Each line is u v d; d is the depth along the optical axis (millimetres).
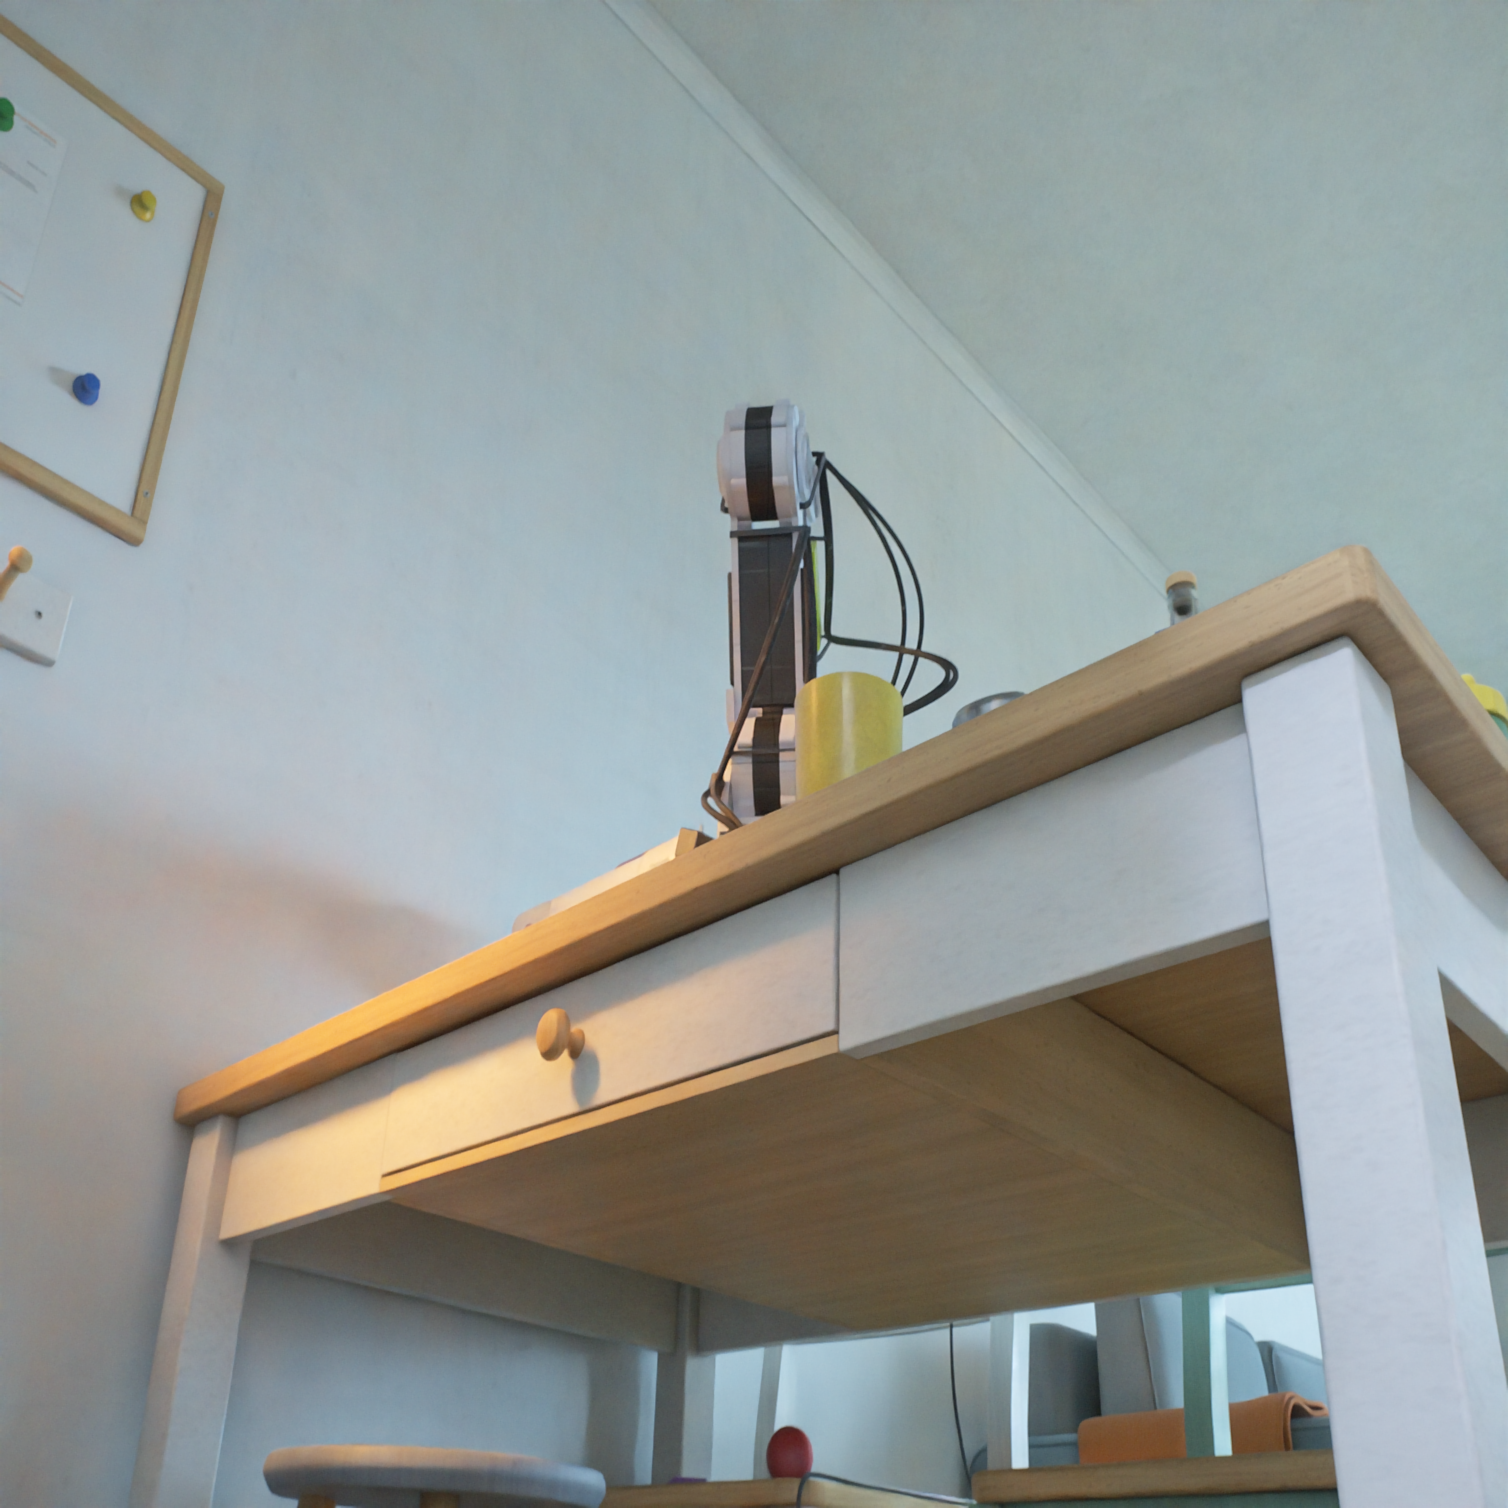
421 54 2188
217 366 1763
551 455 2191
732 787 1212
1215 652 729
